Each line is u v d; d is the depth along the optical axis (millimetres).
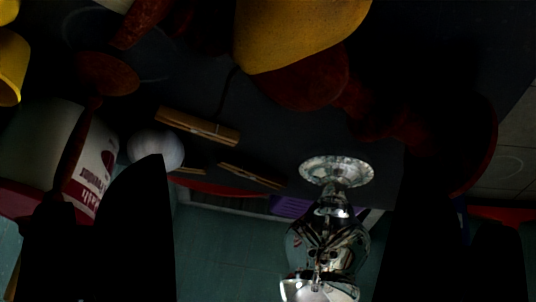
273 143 431
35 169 419
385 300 63
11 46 395
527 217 1431
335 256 363
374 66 321
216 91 392
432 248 66
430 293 63
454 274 67
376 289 95
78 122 381
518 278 59
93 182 443
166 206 76
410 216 69
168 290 69
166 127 448
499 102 314
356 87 274
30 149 431
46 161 425
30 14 381
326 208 400
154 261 71
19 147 433
